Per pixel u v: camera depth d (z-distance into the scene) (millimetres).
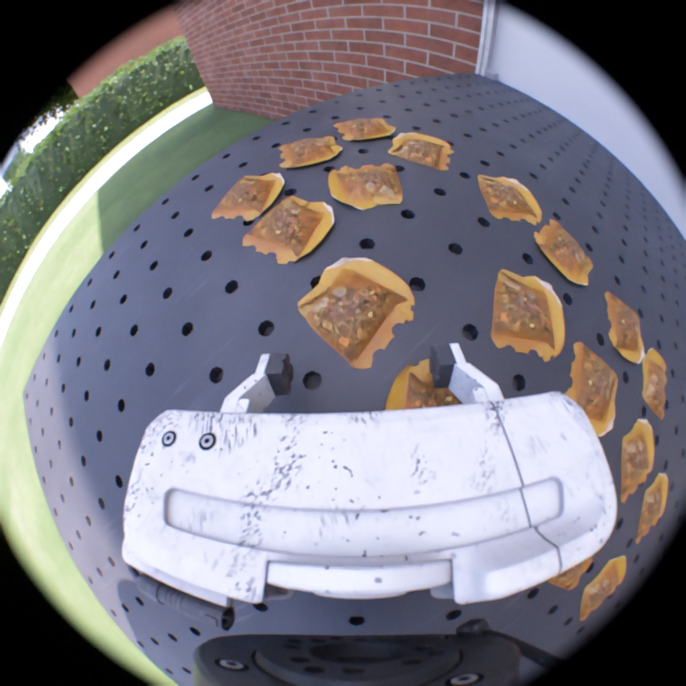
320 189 224
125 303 213
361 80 831
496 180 212
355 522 70
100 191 1809
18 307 1578
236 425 99
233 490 78
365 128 246
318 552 64
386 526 68
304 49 776
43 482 162
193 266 213
